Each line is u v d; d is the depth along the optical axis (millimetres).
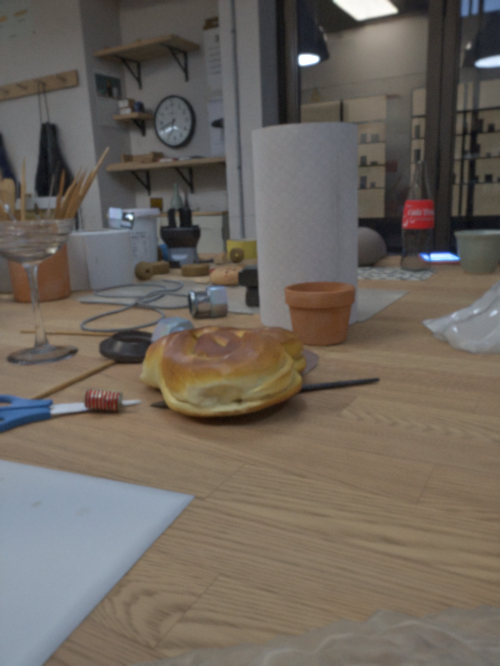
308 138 580
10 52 3216
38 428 389
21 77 3219
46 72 3112
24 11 3086
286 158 590
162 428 380
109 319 750
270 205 616
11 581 229
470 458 319
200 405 371
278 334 438
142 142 3270
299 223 604
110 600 217
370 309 737
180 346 409
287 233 612
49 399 447
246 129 2574
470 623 161
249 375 364
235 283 978
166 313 775
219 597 216
